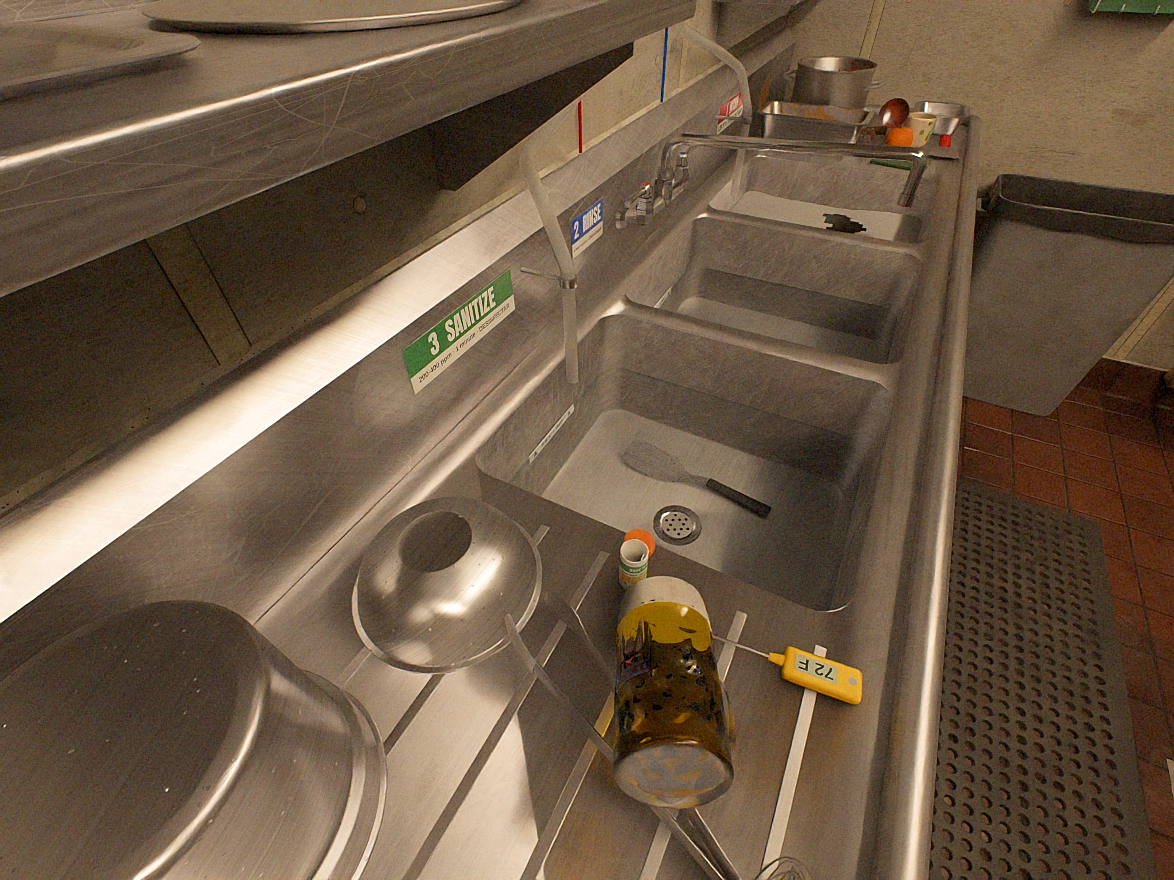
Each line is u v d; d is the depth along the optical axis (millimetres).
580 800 482
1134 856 1147
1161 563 1658
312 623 607
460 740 519
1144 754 1292
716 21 1372
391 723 531
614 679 529
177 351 493
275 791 353
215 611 392
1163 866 1144
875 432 917
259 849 348
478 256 770
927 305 1053
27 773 318
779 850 453
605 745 495
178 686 352
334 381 599
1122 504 1822
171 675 358
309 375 581
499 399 877
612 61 519
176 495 483
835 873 442
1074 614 1541
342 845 424
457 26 298
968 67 1816
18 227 160
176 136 187
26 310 393
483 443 809
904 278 1239
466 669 567
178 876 300
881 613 602
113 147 173
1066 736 1313
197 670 360
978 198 1928
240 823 328
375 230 645
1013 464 1960
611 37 410
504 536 609
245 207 505
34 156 158
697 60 1344
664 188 1132
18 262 162
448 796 486
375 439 686
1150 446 2007
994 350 2057
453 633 550
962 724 1336
